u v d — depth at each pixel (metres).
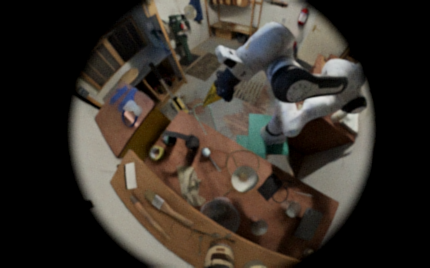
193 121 0.826
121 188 0.331
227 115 1.836
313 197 0.580
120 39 1.000
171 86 1.968
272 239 0.512
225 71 0.301
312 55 1.804
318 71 0.983
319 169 1.044
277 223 0.549
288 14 1.634
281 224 0.544
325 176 0.891
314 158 1.251
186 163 0.721
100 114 0.688
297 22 1.618
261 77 2.092
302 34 1.841
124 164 0.365
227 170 0.693
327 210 0.529
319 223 0.505
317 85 0.206
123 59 1.223
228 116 1.828
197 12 1.881
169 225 0.287
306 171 1.279
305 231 0.489
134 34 1.135
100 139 0.556
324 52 1.569
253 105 1.879
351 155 0.672
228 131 1.739
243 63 0.251
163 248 0.251
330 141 0.924
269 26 0.191
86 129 0.482
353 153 0.657
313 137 1.068
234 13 2.246
